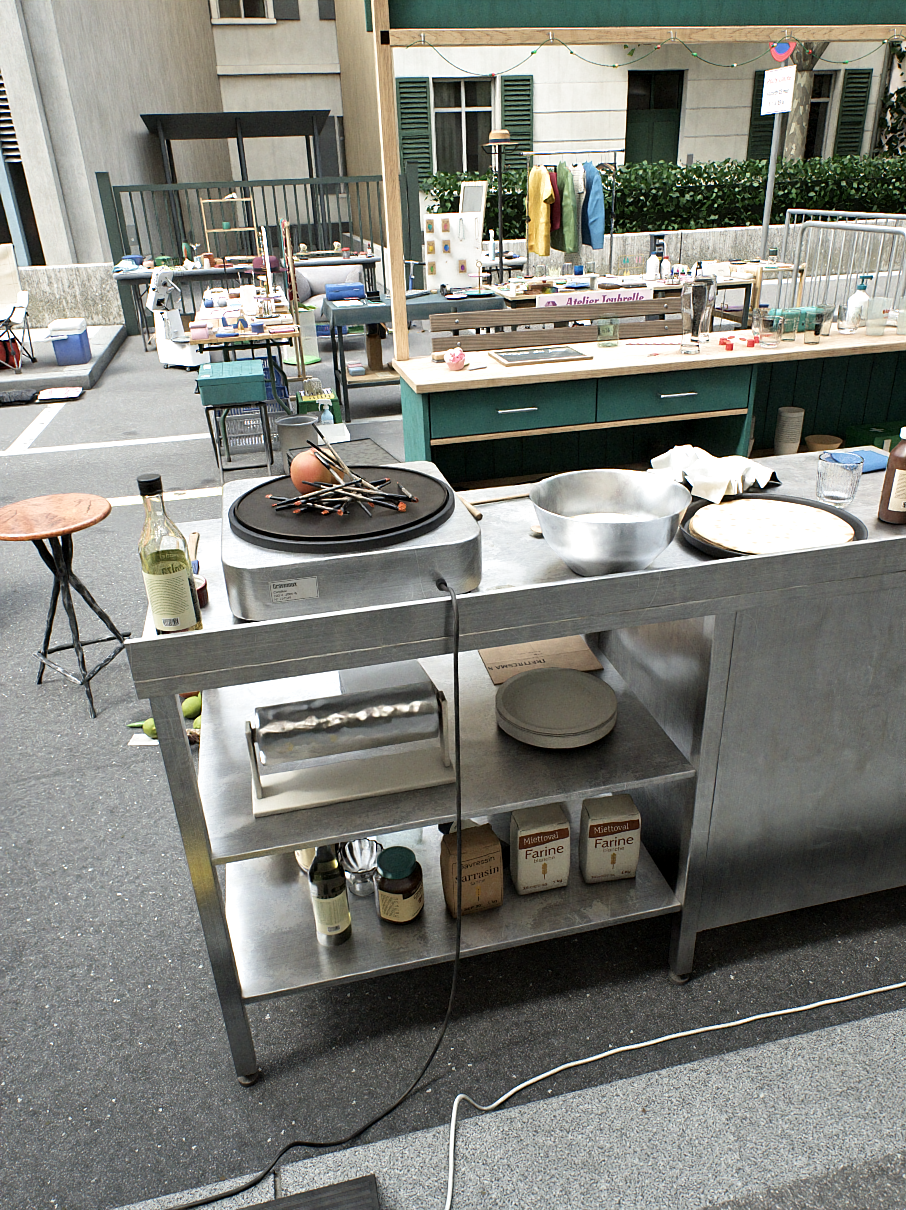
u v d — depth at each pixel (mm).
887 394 3443
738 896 1665
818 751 1543
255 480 1601
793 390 3339
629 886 1691
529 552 1513
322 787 1478
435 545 1291
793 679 1455
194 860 1331
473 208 9146
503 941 1581
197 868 1339
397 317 2861
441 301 5626
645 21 2686
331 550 1274
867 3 2811
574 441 3223
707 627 1390
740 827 1582
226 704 1747
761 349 2868
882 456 1898
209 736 1648
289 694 1773
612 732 1612
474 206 9132
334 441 5146
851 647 1454
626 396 2775
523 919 1626
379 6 2476
